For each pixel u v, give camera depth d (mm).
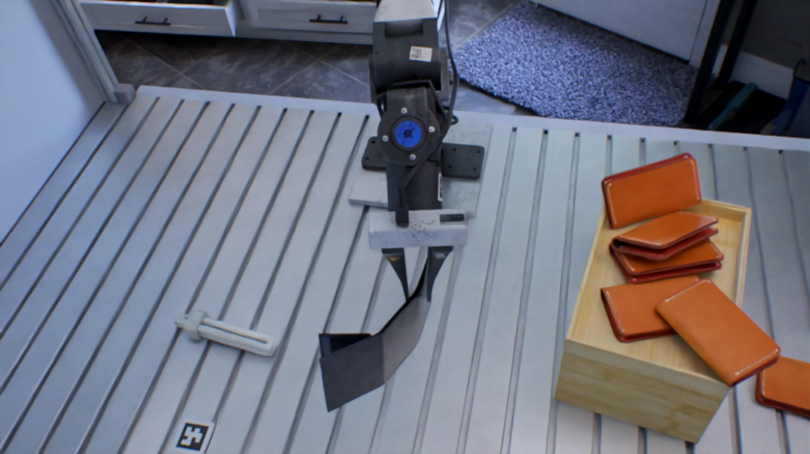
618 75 2600
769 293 950
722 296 763
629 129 1183
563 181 1117
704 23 2463
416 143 626
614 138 1169
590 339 789
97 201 1187
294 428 900
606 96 2536
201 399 926
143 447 890
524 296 998
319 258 1062
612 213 867
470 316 970
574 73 2654
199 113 1317
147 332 1004
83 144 1287
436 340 954
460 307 982
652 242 787
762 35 2356
